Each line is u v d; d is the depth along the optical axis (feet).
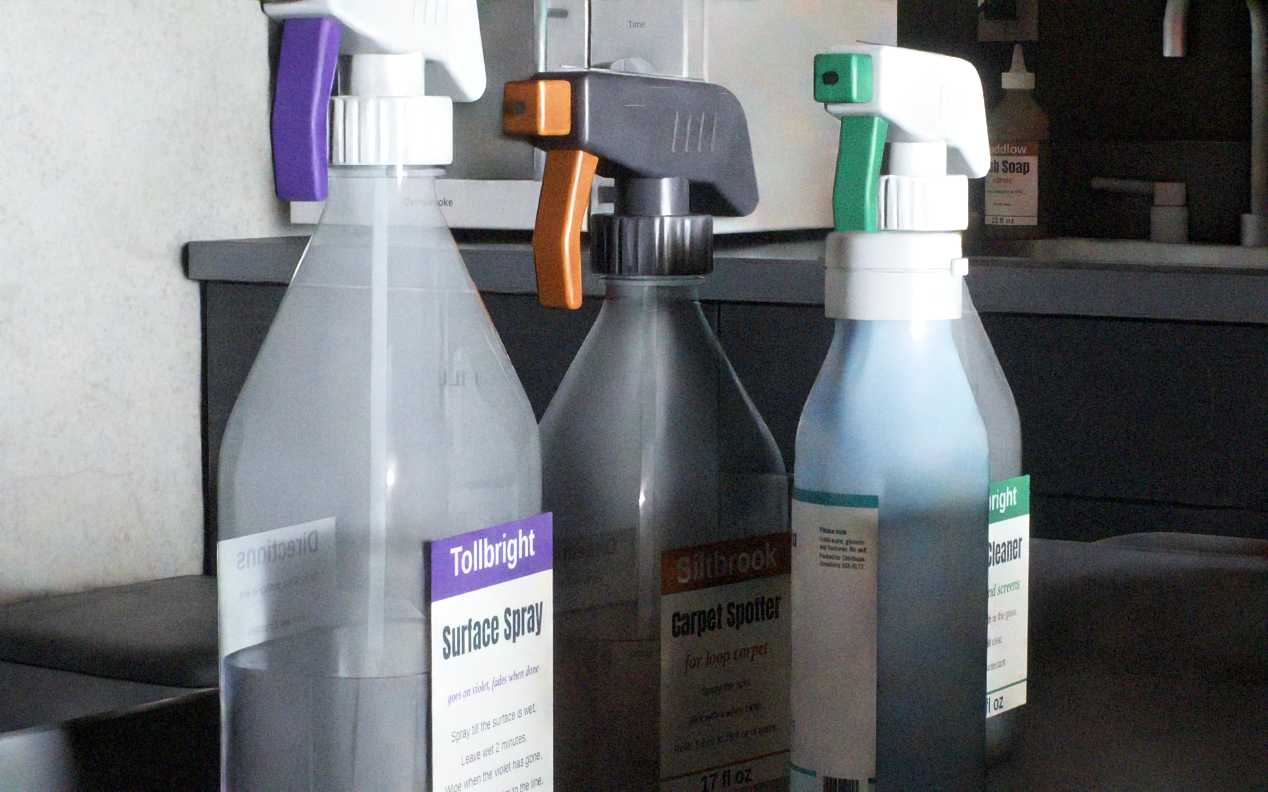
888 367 2.912
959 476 2.911
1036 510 8.727
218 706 3.143
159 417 10.381
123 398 10.238
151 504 10.370
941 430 2.903
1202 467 8.426
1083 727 3.818
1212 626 4.139
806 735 2.954
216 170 10.544
